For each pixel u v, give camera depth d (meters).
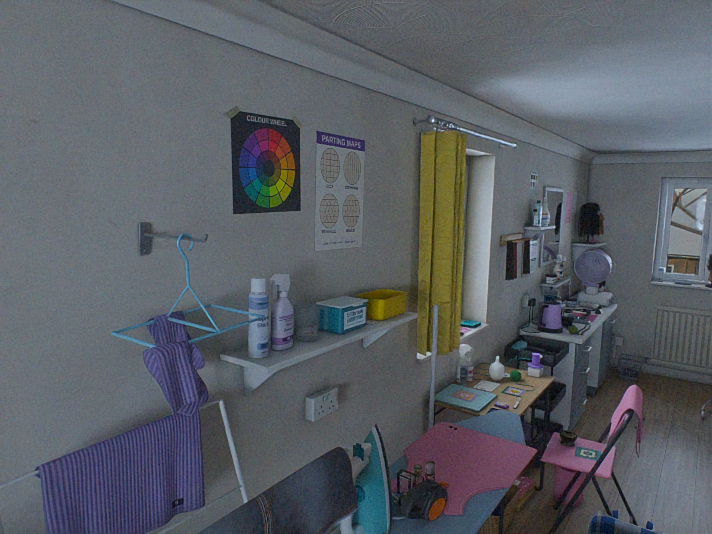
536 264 4.152
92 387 1.186
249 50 1.481
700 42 1.647
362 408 2.164
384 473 1.333
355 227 1.999
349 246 1.977
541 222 3.854
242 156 1.494
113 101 1.166
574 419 3.758
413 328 2.481
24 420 1.072
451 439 1.875
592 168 5.481
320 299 1.860
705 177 5.052
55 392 1.119
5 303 1.023
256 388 1.564
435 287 2.388
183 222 1.350
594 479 2.455
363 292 2.090
